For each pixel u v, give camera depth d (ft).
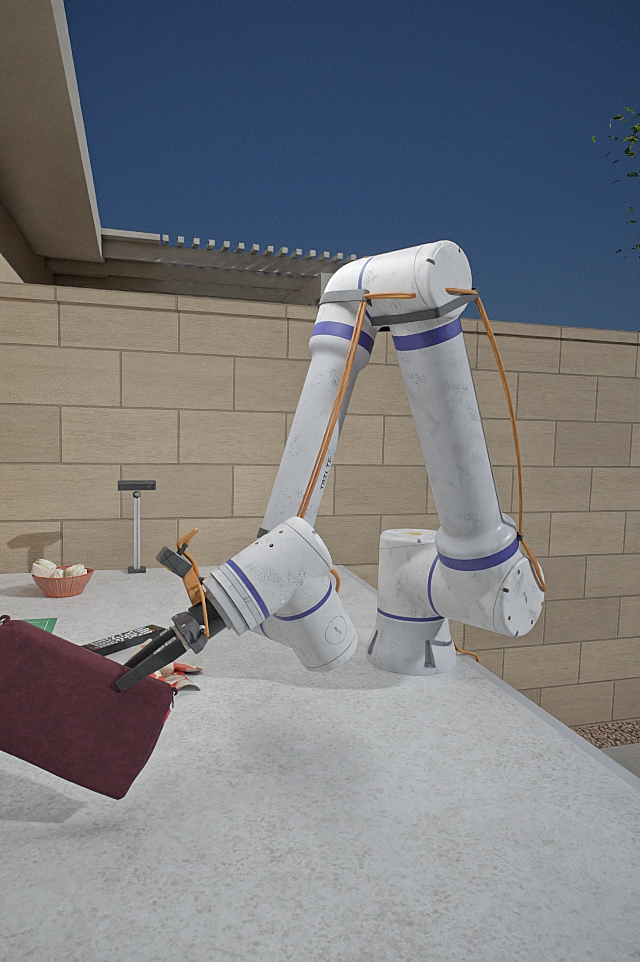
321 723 3.736
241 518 8.216
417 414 3.729
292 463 3.594
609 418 9.661
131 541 7.857
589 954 2.143
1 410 7.314
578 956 2.134
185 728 3.632
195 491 8.019
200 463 8.004
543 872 2.532
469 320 8.821
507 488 9.278
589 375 9.490
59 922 2.219
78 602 6.029
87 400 7.562
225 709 3.884
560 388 9.371
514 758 3.398
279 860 2.562
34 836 2.668
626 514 9.917
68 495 7.602
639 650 10.239
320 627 3.115
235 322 7.962
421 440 3.821
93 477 7.662
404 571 4.484
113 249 15.461
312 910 2.304
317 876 2.477
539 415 9.314
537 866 2.566
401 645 4.527
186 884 2.416
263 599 2.918
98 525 7.730
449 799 3.010
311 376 3.703
